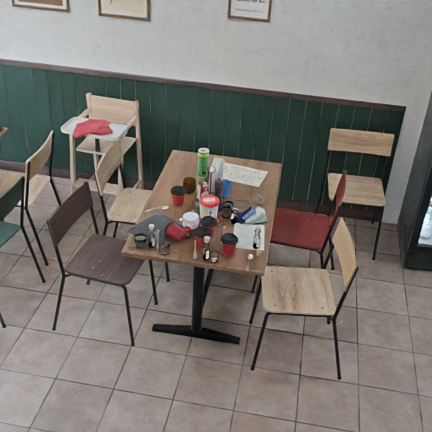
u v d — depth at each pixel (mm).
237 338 3698
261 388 3420
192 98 4634
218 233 3352
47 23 4525
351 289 4195
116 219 3937
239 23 4281
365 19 4121
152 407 3269
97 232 3801
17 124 5025
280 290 3433
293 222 4024
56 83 4764
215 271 4277
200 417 3232
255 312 3945
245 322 3861
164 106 4710
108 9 4384
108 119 4672
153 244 3186
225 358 3594
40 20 4522
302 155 4731
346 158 4681
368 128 4519
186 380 3438
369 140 4483
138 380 3418
